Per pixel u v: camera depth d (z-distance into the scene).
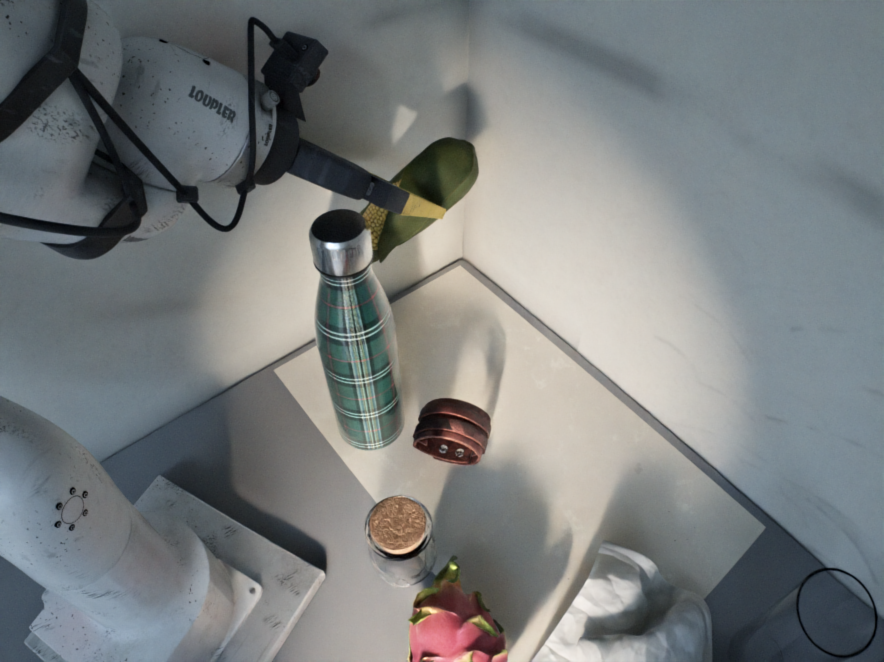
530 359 0.701
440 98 0.624
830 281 0.407
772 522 0.562
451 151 0.556
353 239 0.437
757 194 0.426
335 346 0.501
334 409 0.590
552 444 0.626
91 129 0.267
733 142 0.421
